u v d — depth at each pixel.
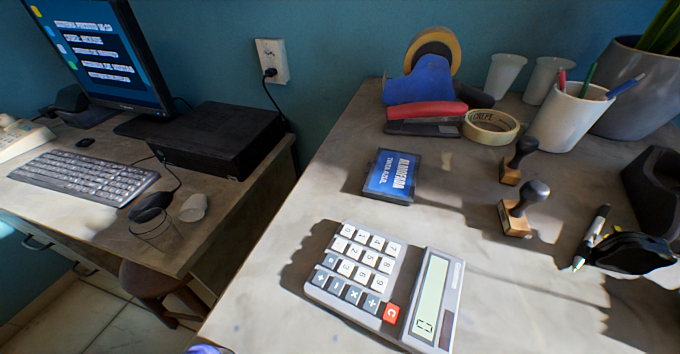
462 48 0.554
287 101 0.814
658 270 0.258
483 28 0.518
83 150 0.790
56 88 1.039
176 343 1.049
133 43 0.625
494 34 0.519
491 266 0.266
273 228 0.308
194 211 0.579
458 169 0.381
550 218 0.310
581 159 0.392
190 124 0.716
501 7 0.486
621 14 0.441
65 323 1.116
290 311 0.237
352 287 0.235
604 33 0.465
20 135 0.779
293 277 0.262
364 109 0.528
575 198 0.333
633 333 0.218
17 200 0.635
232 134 0.672
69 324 1.112
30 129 0.797
